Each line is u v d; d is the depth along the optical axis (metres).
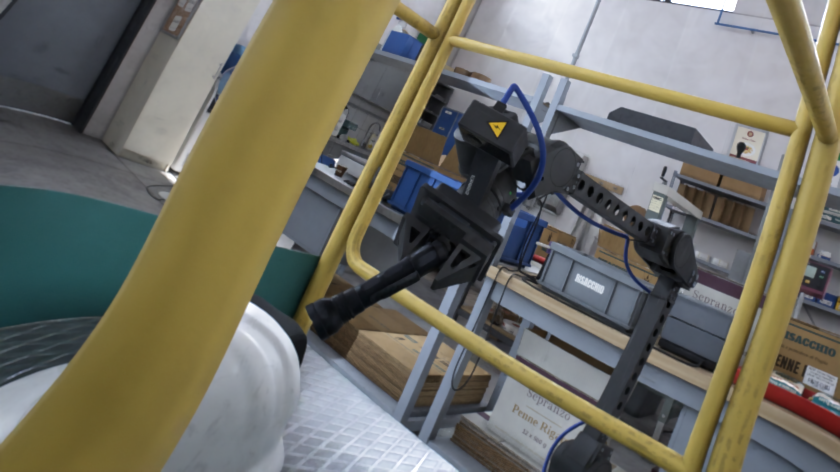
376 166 1.056
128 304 0.109
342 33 0.129
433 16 8.325
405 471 0.695
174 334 0.109
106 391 0.105
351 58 0.132
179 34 5.247
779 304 0.648
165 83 5.175
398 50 3.060
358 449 0.699
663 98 0.845
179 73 5.266
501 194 0.686
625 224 0.906
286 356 0.598
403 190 2.679
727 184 5.782
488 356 0.793
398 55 3.013
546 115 2.403
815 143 0.714
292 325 0.776
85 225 0.715
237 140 0.119
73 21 5.111
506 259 2.464
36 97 4.976
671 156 2.287
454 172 3.080
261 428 0.548
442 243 0.596
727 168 2.046
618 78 0.895
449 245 0.622
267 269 0.941
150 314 0.108
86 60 5.242
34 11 4.873
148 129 5.101
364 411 0.813
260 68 0.124
